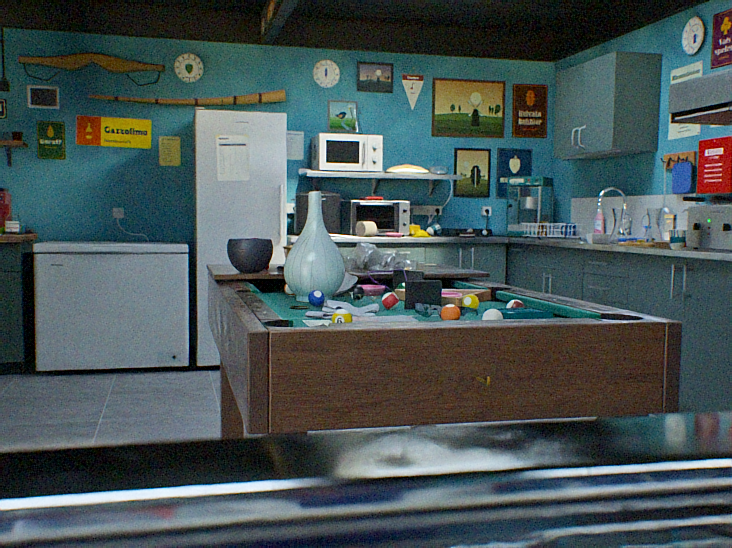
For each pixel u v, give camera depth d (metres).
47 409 4.352
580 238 5.746
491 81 6.387
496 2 5.522
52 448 0.372
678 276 4.000
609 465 0.361
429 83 6.288
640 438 0.400
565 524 0.407
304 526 0.375
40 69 5.629
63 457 0.359
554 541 0.406
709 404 3.783
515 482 0.349
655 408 1.879
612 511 0.412
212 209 5.350
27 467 0.344
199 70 5.862
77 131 5.711
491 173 6.467
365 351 1.704
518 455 0.368
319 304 2.447
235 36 5.868
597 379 1.837
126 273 5.266
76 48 5.672
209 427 4.012
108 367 5.287
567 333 1.811
